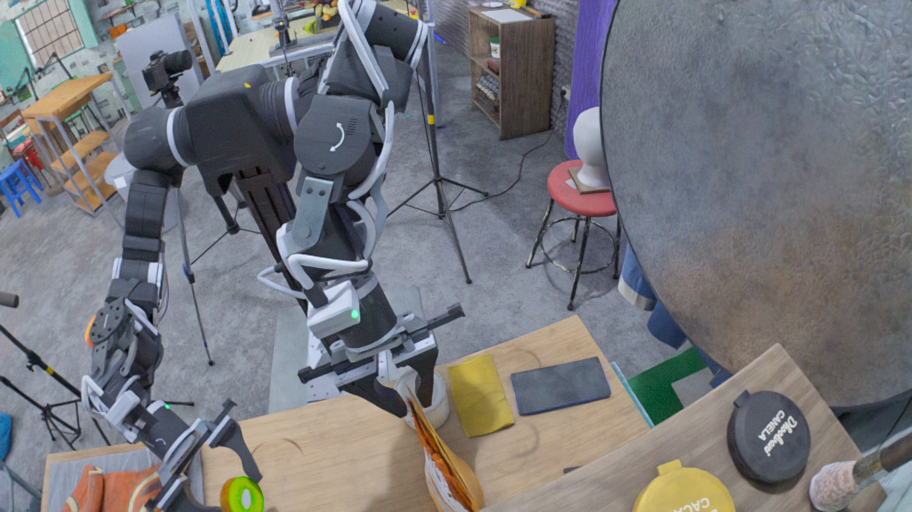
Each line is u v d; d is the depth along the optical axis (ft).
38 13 13.687
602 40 5.771
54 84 10.525
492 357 2.141
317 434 1.862
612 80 1.867
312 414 1.945
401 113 1.188
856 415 1.378
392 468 1.731
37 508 2.019
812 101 0.903
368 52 1.060
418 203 7.310
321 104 1.038
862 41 0.671
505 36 7.118
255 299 5.861
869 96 0.706
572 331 2.240
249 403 4.579
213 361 5.035
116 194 8.449
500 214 6.958
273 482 1.660
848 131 0.809
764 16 0.958
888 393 0.753
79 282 6.262
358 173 1.113
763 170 1.174
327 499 1.612
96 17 9.996
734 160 1.296
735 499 0.600
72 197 8.131
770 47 0.985
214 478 1.646
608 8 5.340
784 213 1.127
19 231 7.897
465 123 9.389
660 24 1.426
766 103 1.082
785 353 0.822
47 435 3.818
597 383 1.959
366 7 1.117
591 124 4.033
